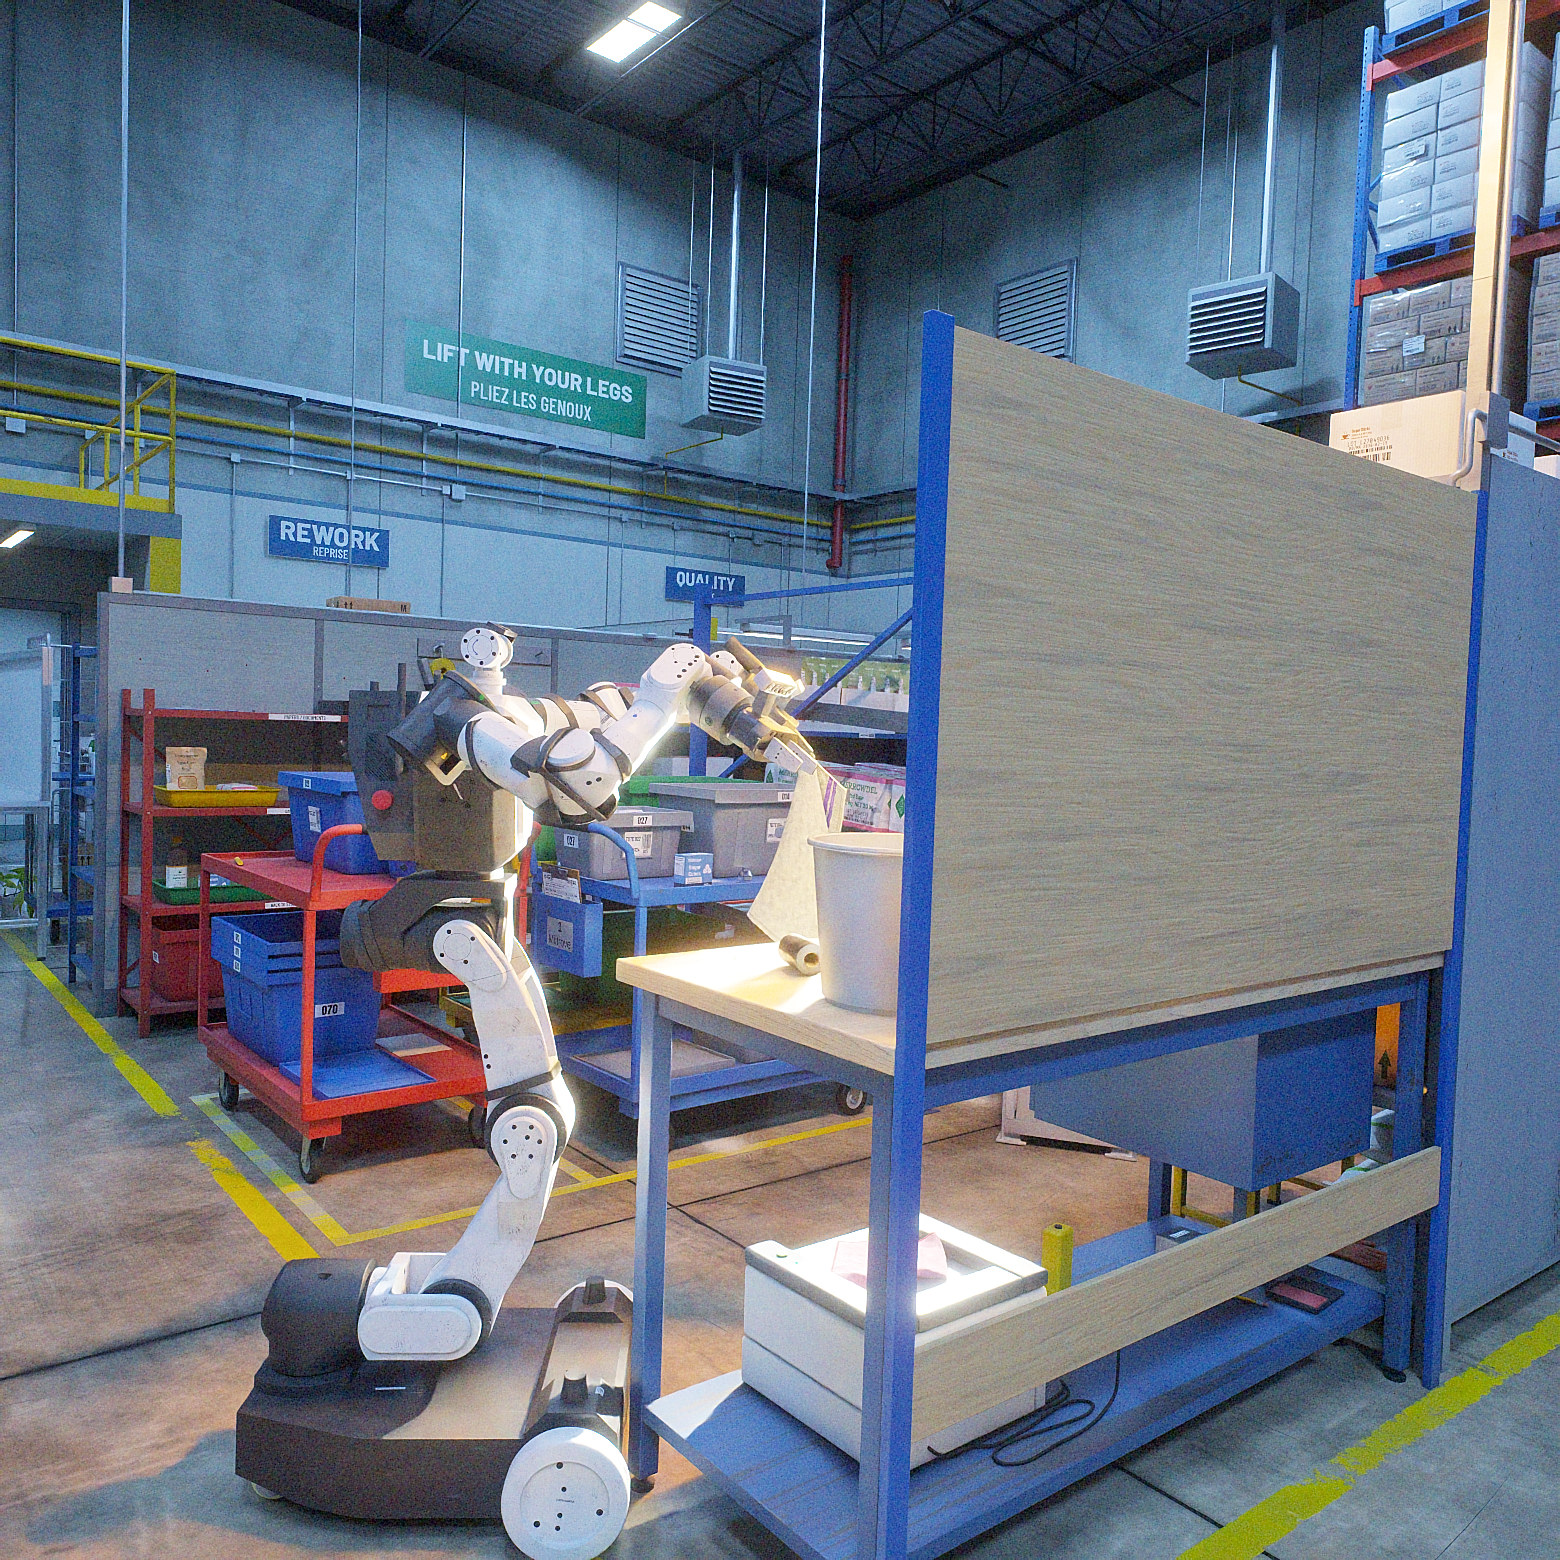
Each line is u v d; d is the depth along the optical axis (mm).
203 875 4180
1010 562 1682
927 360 1572
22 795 6738
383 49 13808
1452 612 2495
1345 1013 2422
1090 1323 1880
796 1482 1943
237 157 12941
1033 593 1714
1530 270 9811
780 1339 2139
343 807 3903
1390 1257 2642
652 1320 2155
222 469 13001
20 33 11731
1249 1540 2093
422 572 14384
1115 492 1813
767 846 4292
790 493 17534
